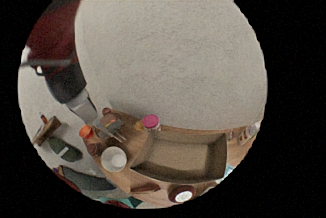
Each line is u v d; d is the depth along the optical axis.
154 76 0.281
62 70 0.058
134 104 0.454
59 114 0.268
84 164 0.261
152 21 0.172
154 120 0.333
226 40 0.075
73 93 0.081
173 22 0.145
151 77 0.291
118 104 0.591
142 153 0.204
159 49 0.218
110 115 0.533
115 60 0.349
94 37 0.348
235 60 0.078
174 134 0.228
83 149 0.354
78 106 0.096
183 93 0.248
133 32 0.226
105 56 0.377
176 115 0.318
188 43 0.159
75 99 0.091
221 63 0.121
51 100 0.222
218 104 0.173
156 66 0.256
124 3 0.156
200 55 0.156
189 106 0.257
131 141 0.344
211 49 0.125
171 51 0.201
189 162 0.138
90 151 0.206
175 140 0.251
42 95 0.147
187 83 0.222
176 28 0.152
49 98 0.207
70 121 0.343
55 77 0.051
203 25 0.101
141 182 0.102
